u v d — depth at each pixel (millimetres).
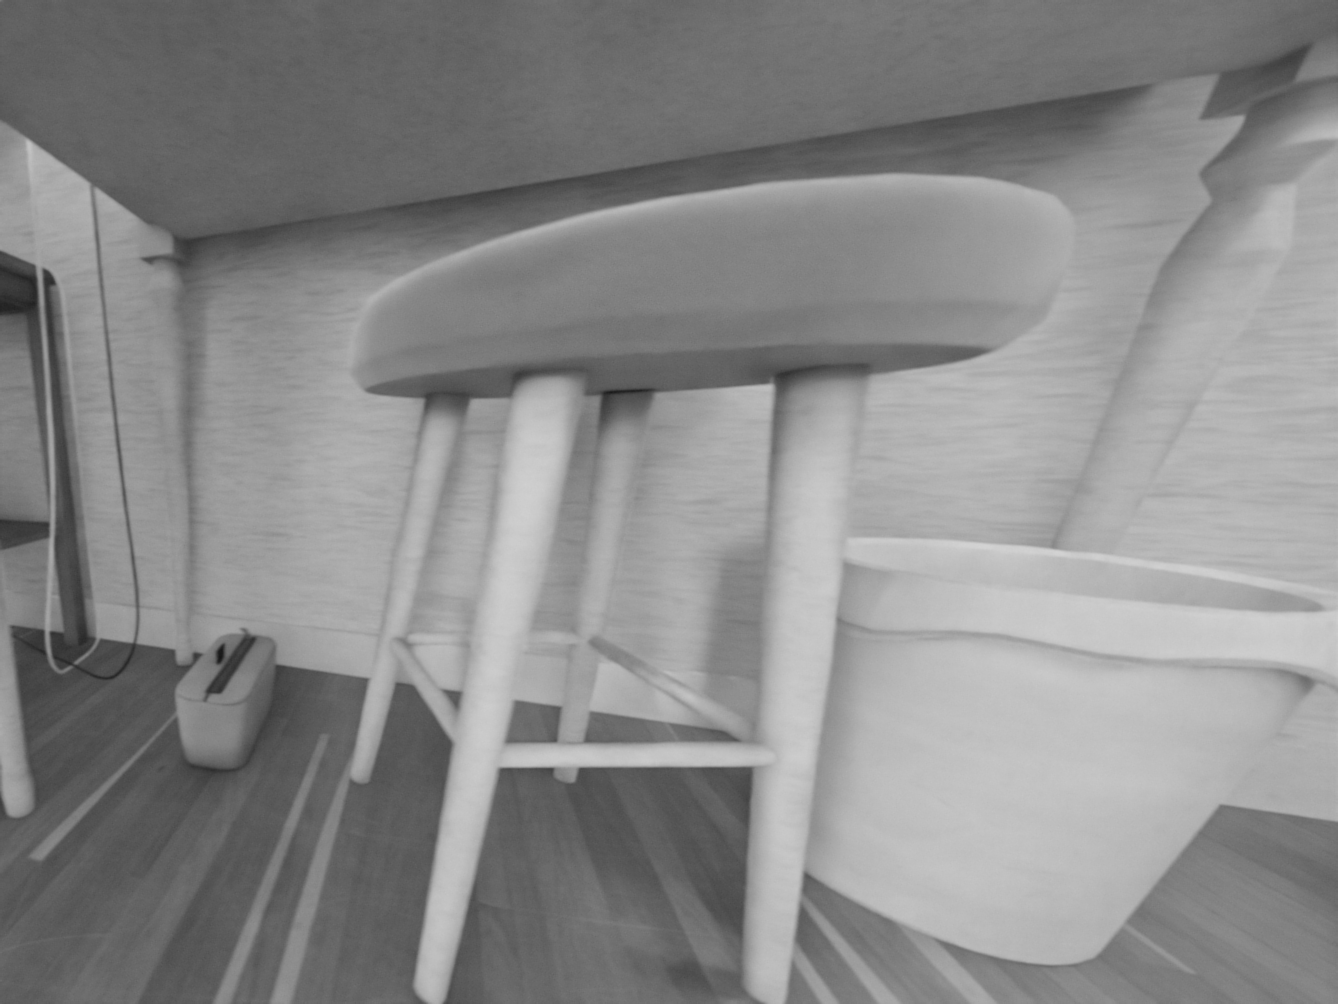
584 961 359
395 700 713
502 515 275
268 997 338
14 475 925
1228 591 333
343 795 527
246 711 547
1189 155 412
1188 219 420
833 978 345
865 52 344
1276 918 383
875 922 384
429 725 651
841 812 399
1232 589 331
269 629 817
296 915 396
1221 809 492
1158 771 298
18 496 935
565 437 259
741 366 254
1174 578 356
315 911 399
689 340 198
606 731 633
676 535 601
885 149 466
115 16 307
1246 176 371
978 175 452
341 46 333
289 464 741
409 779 550
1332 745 470
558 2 301
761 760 300
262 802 518
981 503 506
